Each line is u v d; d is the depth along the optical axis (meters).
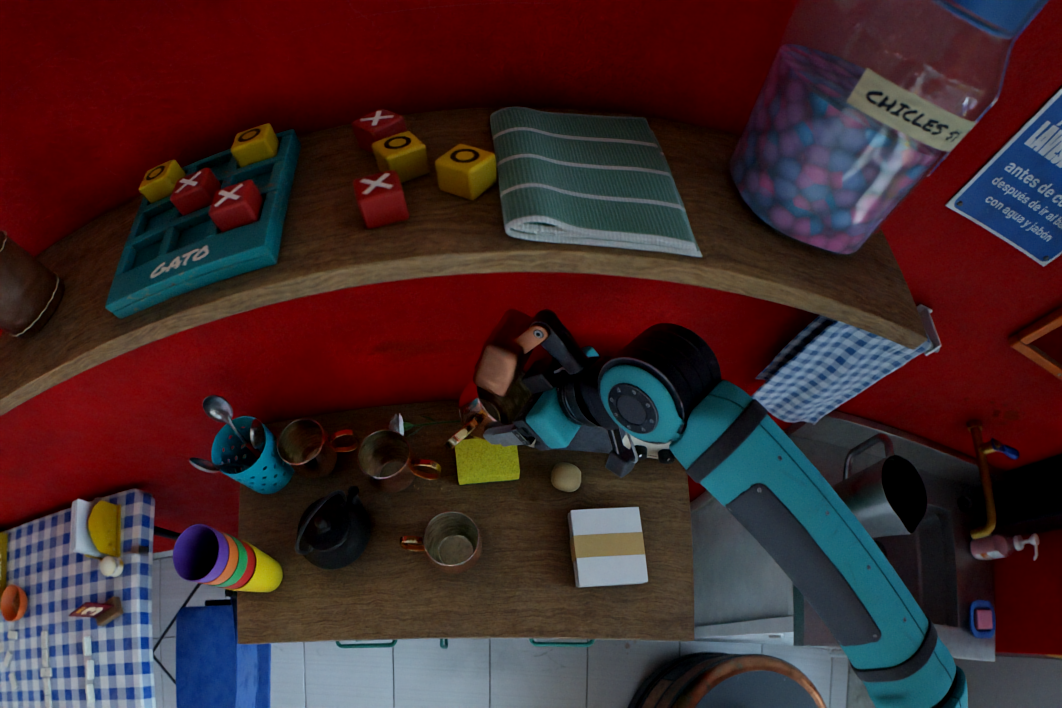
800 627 0.686
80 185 0.179
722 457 0.284
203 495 1.082
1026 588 0.509
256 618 0.786
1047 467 0.338
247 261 0.206
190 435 0.745
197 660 1.255
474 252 0.199
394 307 0.456
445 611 0.741
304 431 0.685
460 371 0.608
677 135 0.157
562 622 0.718
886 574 0.260
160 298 0.221
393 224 0.201
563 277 0.389
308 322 0.473
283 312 0.446
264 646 1.221
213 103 0.144
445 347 0.546
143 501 0.930
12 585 0.960
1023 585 0.517
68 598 0.979
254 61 0.114
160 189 0.187
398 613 0.751
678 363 0.263
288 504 0.754
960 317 0.212
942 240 0.139
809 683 1.039
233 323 0.452
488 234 0.195
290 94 0.152
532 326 0.312
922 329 0.153
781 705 1.055
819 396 0.421
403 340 0.528
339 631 0.768
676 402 0.277
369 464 0.697
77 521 0.831
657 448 0.603
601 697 1.552
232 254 0.197
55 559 0.974
